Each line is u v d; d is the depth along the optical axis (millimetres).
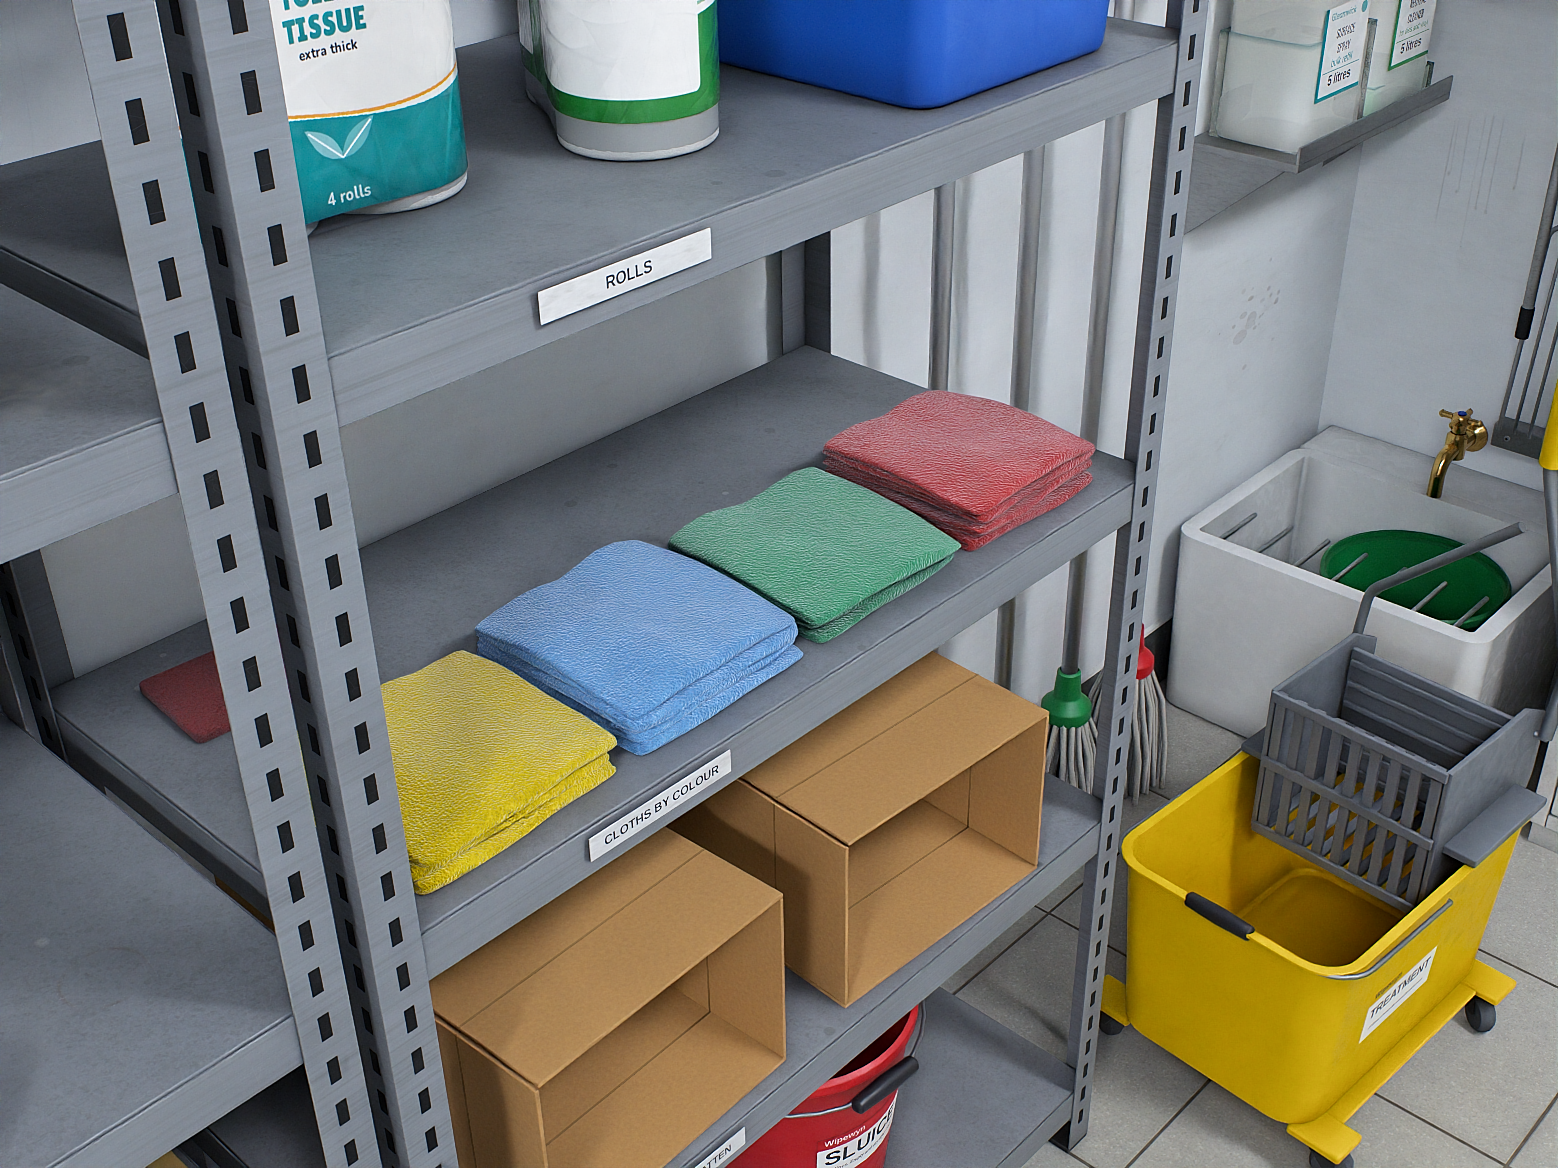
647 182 1169
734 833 1670
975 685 1746
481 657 1362
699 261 1115
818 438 1744
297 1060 1107
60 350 951
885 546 1488
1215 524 2801
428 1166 1236
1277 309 2814
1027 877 1797
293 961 1071
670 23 1160
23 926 1162
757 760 1363
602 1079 1572
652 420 1784
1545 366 2770
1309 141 2359
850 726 1691
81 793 1282
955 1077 2106
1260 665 2749
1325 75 2327
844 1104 1780
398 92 1085
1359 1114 2177
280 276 897
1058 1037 2293
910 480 1567
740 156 1211
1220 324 2689
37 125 1255
